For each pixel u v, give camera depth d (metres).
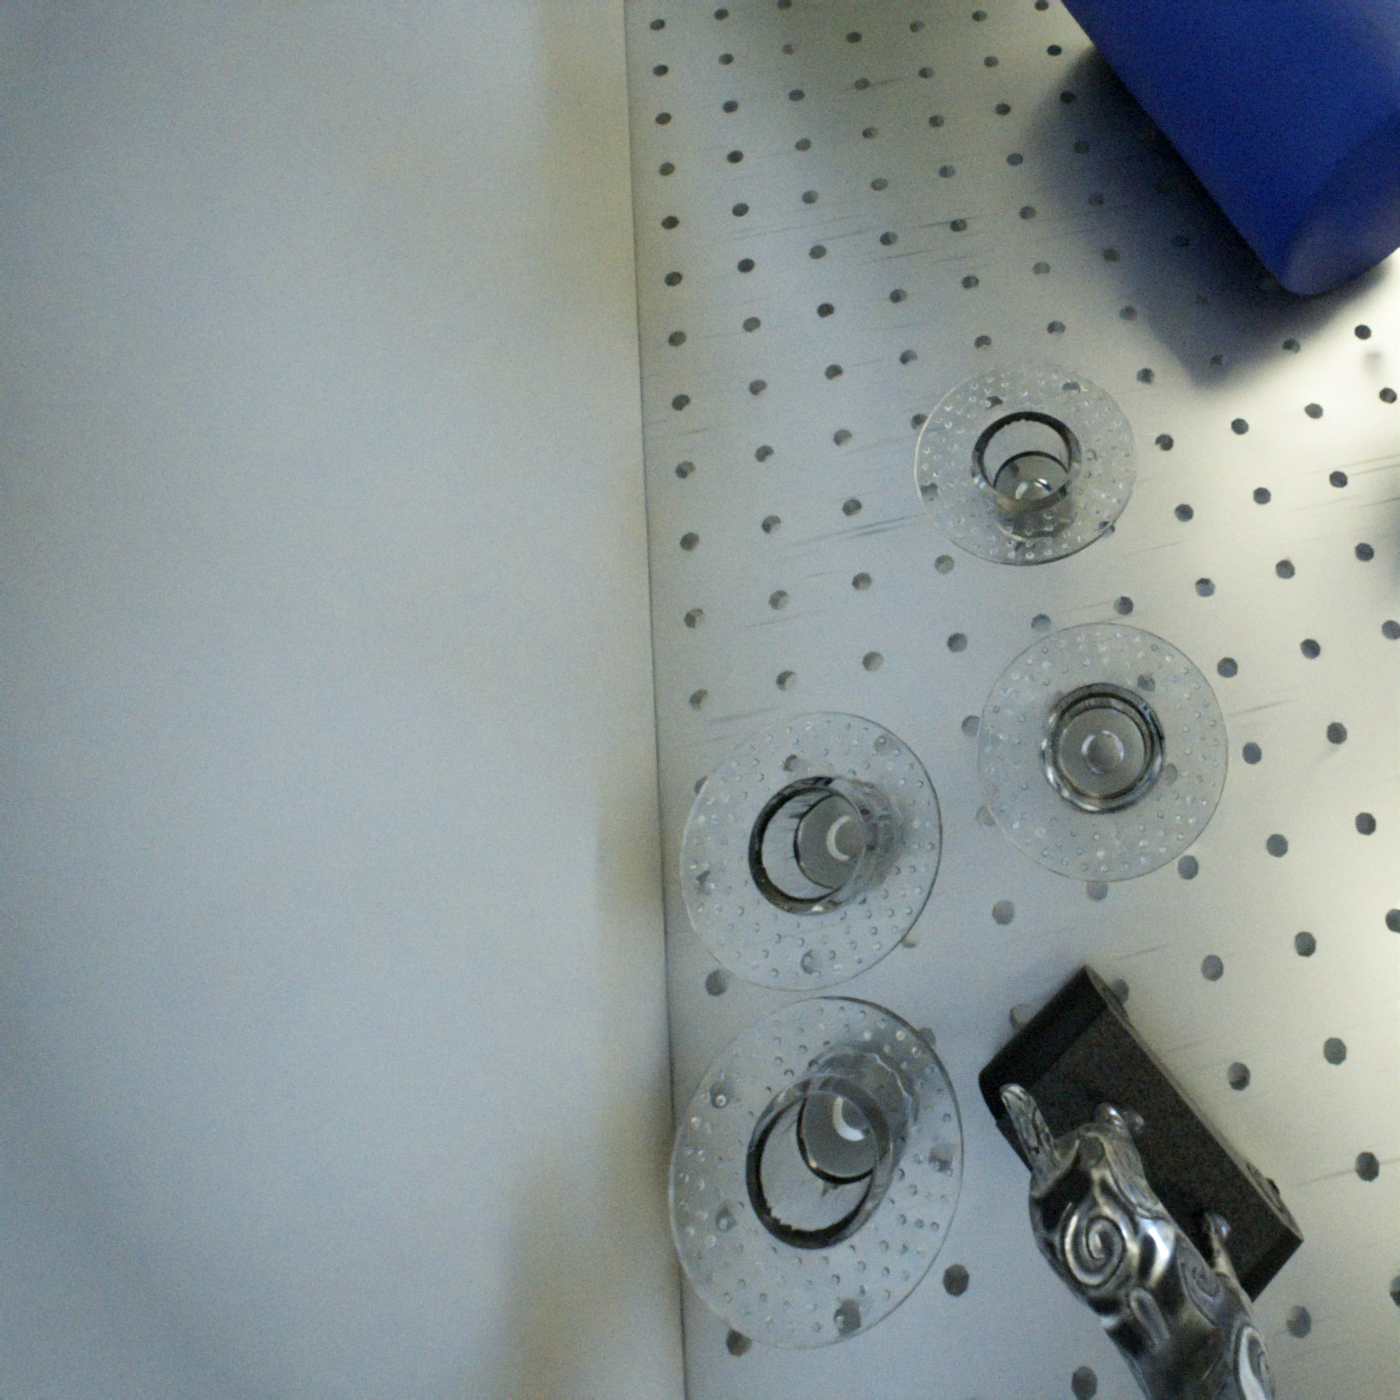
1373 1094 0.362
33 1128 0.158
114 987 0.175
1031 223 0.521
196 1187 0.182
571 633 0.363
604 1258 0.301
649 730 0.410
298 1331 0.196
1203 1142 0.322
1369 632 0.431
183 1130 0.182
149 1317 0.169
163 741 0.194
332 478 0.257
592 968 0.329
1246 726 0.415
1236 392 0.479
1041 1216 0.242
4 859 0.162
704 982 0.378
